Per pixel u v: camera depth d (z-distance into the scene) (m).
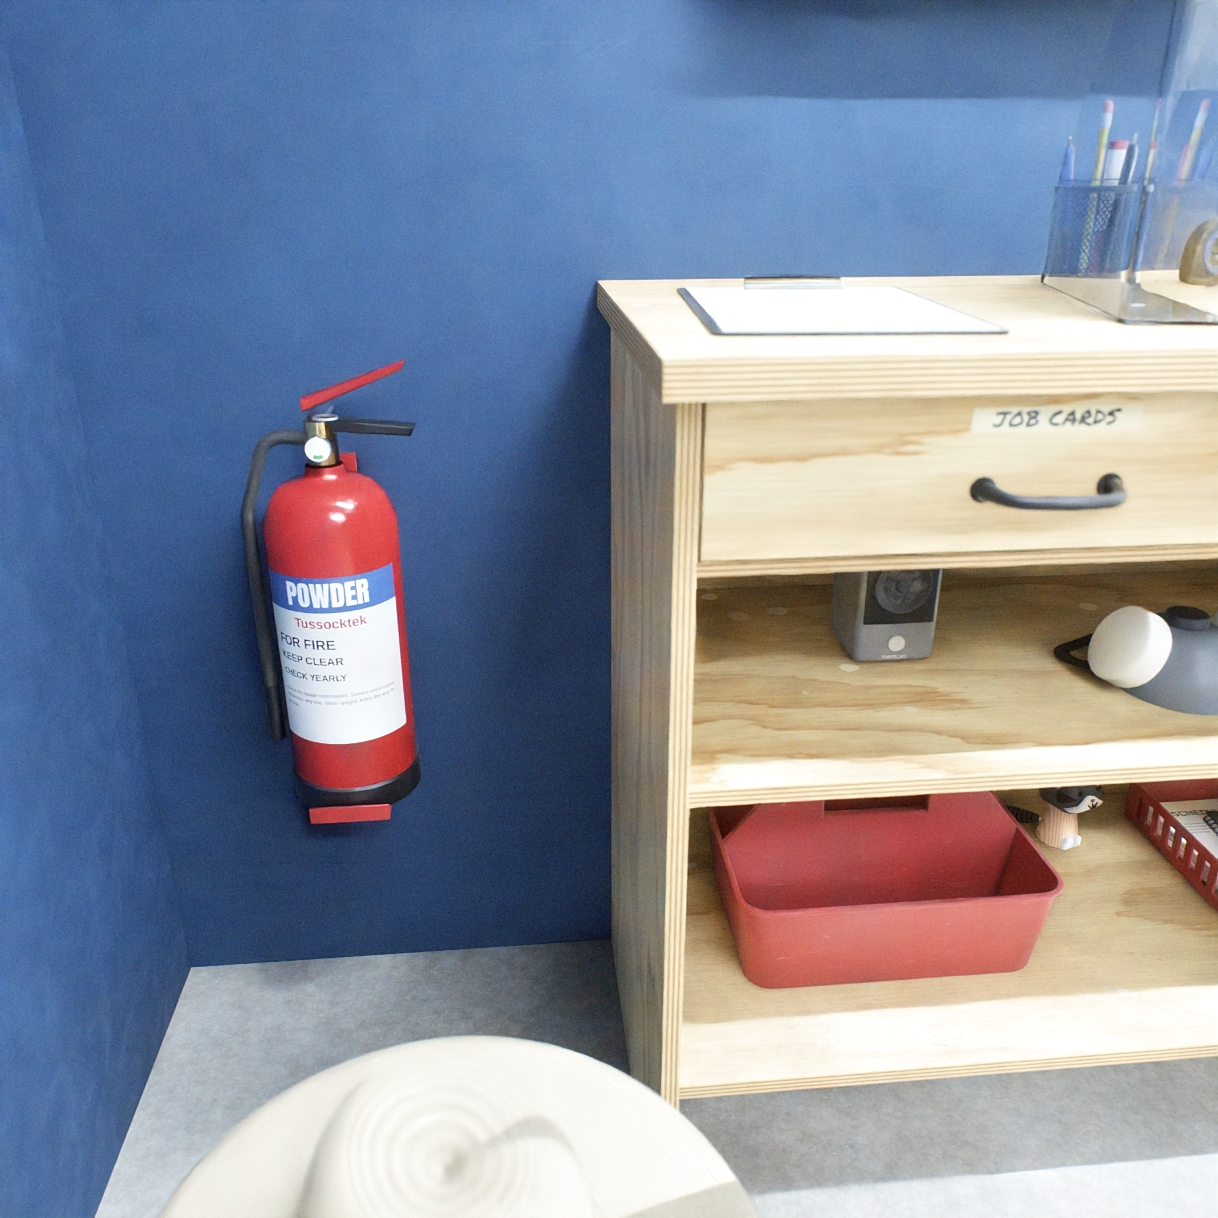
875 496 0.784
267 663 1.196
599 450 1.253
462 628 1.326
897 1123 1.244
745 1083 1.033
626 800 1.225
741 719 1.007
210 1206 0.646
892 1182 1.171
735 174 1.147
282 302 1.154
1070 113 1.156
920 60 1.120
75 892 1.118
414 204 1.128
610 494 1.275
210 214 1.113
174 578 1.264
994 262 1.211
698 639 1.177
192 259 1.128
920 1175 1.179
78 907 1.124
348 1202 0.523
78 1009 1.114
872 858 1.221
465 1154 0.559
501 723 1.384
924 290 1.076
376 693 1.175
